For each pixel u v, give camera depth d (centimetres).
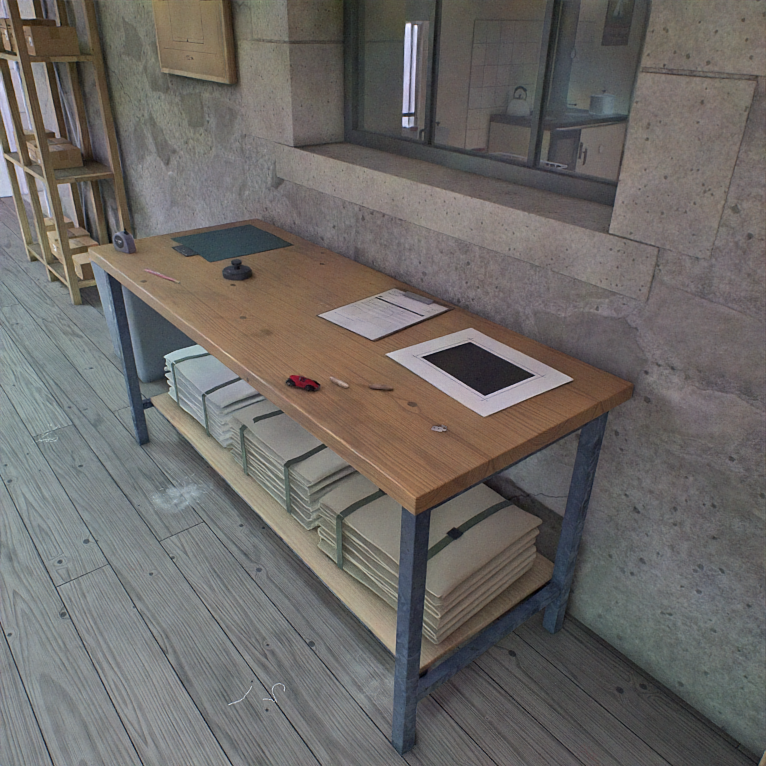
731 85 118.0
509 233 167.6
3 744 155.0
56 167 377.1
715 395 137.7
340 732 159.1
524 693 169.2
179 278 202.2
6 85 363.0
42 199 597.6
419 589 130.1
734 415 135.8
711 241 128.8
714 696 160.5
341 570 178.5
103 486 239.5
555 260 158.9
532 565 179.7
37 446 260.7
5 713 161.8
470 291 185.4
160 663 175.0
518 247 166.7
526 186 186.1
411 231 197.5
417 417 134.6
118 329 238.1
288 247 230.9
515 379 149.5
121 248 222.3
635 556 166.9
